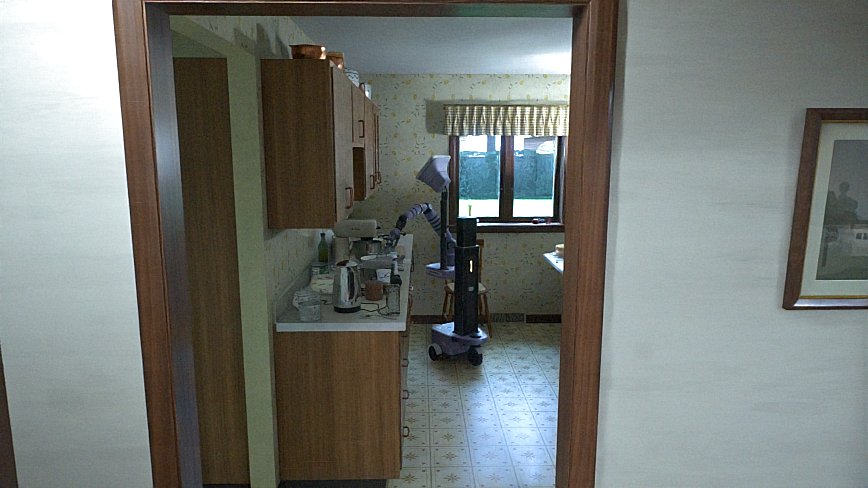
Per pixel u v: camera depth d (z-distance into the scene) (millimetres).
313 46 2779
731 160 1279
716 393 1368
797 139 1275
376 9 1259
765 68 1248
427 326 5857
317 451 2928
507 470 3227
